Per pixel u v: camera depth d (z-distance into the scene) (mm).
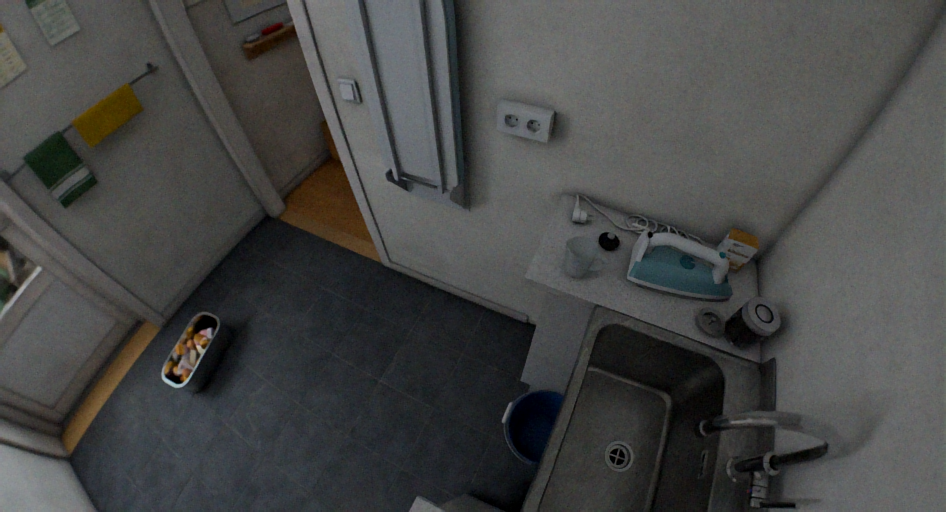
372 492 1236
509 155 974
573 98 755
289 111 2078
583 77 705
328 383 1517
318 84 1036
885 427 292
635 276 775
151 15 1044
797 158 596
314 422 1401
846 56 409
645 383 873
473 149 1013
